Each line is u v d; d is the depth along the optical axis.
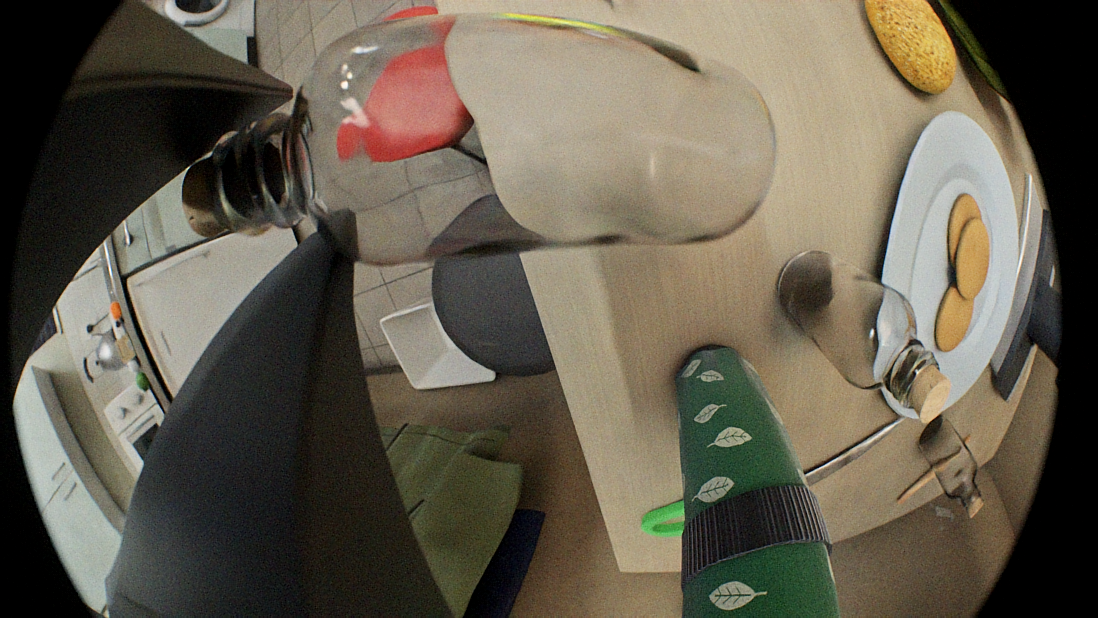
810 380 0.142
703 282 0.141
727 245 0.130
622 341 0.168
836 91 0.075
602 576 0.328
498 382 0.918
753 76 0.090
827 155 0.092
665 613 0.251
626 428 0.193
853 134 0.081
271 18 0.668
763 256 0.126
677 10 0.085
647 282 0.150
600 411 0.193
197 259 0.694
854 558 0.177
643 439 0.194
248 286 0.909
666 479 0.205
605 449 0.207
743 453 0.080
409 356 1.009
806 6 0.056
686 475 0.100
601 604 0.290
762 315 0.138
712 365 0.127
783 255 0.122
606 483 0.223
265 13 0.650
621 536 0.254
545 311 0.173
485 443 0.404
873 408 0.131
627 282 0.153
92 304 0.381
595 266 0.154
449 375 0.998
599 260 0.152
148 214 0.468
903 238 0.078
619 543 0.261
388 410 0.952
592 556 0.362
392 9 0.641
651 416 0.184
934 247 0.074
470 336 0.562
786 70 0.081
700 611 0.050
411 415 0.882
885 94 0.059
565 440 0.609
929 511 0.133
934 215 0.068
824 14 0.053
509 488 0.327
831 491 0.169
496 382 0.922
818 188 0.102
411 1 0.621
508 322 0.527
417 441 0.463
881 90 0.059
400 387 1.096
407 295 1.134
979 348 0.063
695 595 0.057
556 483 0.511
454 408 0.852
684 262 0.140
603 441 0.204
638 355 0.169
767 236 0.121
